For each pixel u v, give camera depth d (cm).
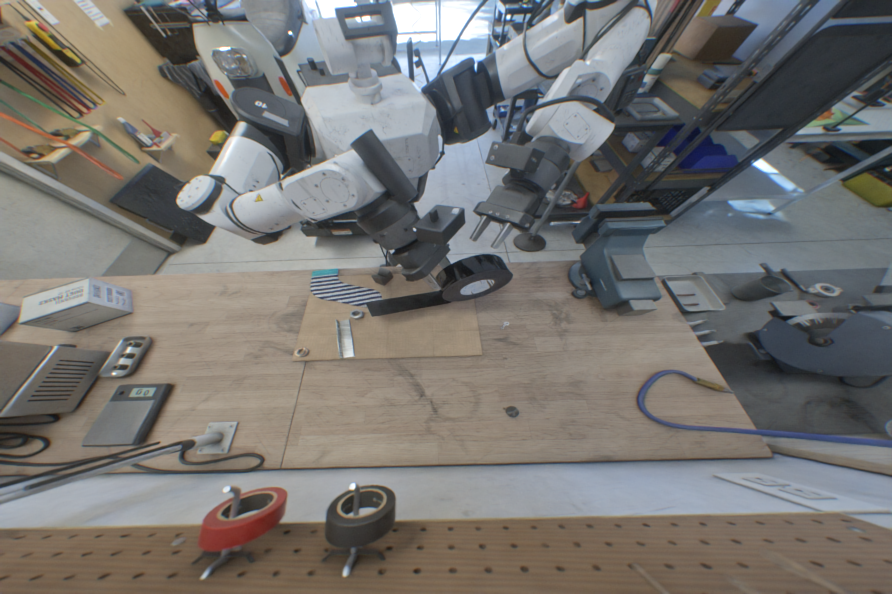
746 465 39.1
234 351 54.8
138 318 60.1
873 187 195.5
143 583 15.8
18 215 122.1
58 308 52.5
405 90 46.9
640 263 51.4
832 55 86.9
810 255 171.6
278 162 45.6
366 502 21.5
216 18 98.4
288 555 18.1
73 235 140.3
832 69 90.8
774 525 20.1
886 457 36.1
